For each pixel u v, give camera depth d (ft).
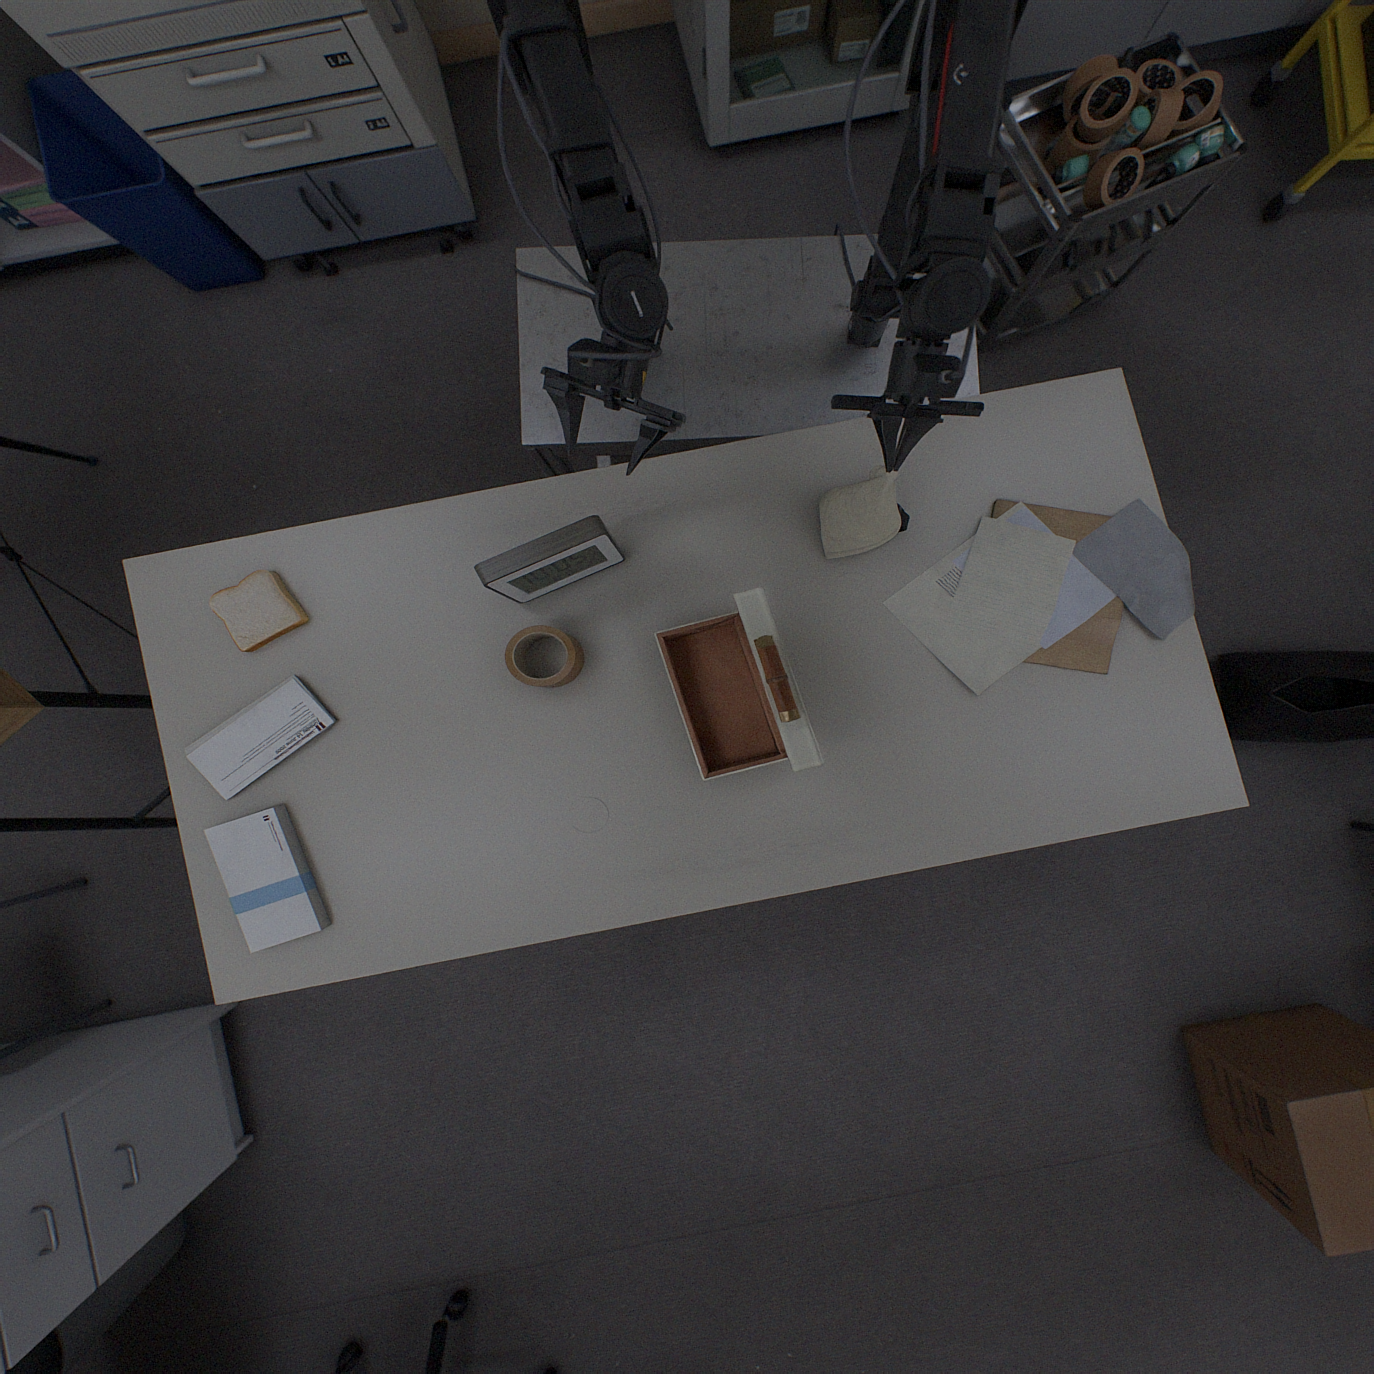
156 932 5.043
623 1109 4.946
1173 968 4.958
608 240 1.696
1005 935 4.982
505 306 5.258
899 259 2.375
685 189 5.291
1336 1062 4.268
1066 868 5.002
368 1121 4.960
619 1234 4.903
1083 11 4.511
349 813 2.653
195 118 3.840
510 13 1.585
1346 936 4.958
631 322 1.687
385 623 2.690
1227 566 5.102
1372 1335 4.818
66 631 5.163
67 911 5.057
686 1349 4.858
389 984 5.007
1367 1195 3.963
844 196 5.275
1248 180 5.250
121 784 5.101
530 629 2.525
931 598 2.670
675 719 2.659
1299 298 5.200
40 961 5.041
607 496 2.707
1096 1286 4.853
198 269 5.033
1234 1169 4.663
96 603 5.172
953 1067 4.938
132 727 5.121
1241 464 5.140
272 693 2.640
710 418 2.928
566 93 1.613
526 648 2.644
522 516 2.706
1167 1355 4.825
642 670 2.670
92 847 5.079
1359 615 5.074
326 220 4.705
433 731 2.666
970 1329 4.846
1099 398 2.707
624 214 1.661
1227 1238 4.860
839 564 2.684
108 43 3.388
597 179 1.643
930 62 1.777
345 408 5.229
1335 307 5.194
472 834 2.645
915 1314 4.855
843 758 2.645
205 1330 4.897
